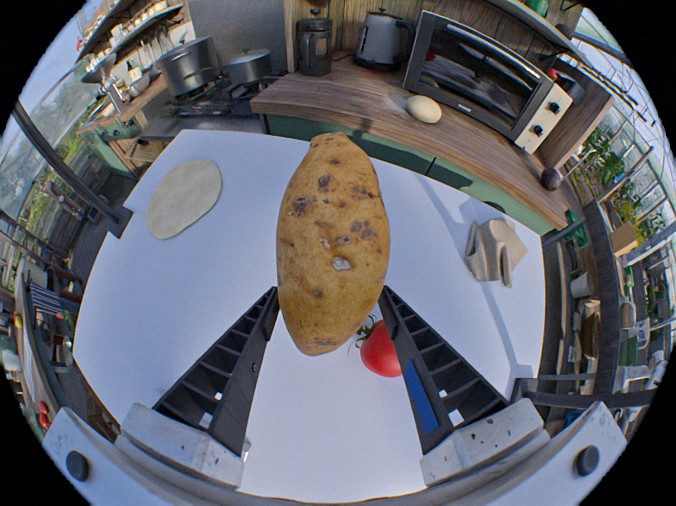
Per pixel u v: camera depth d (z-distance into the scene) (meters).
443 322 0.226
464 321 0.226
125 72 0.657
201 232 0.258
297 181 0.081
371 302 0.081
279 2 0.413
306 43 0.336
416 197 0.294
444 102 0.415
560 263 1.293
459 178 0.442
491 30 0.287
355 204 0.075
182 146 0.333
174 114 0.626
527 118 0.310
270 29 0.557
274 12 0.466
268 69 0.572
